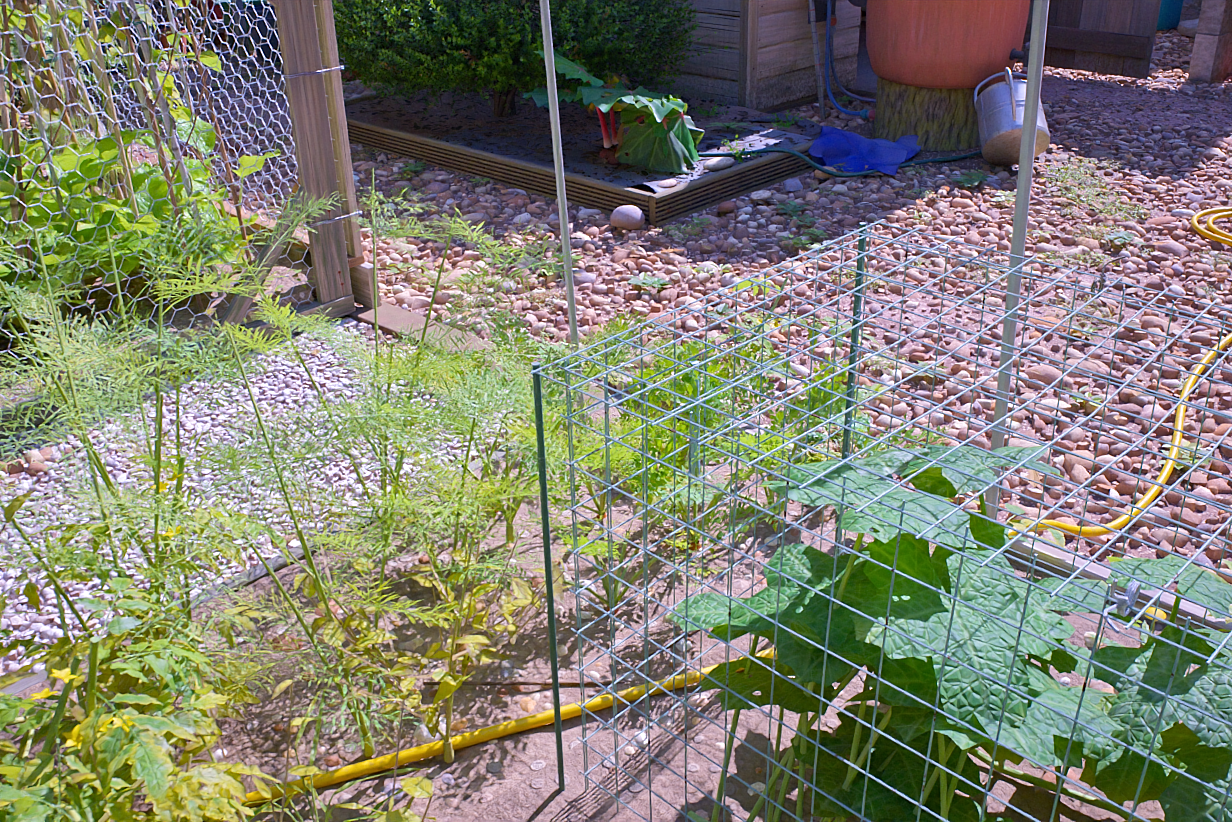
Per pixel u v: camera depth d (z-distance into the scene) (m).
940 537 1.037
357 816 1.286
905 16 3.801
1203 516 1.958
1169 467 2.034
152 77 2.437
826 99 4.796
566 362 1.067
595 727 1.415
